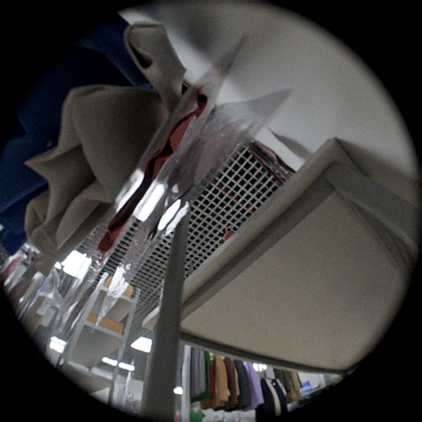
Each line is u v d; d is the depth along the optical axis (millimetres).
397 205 221
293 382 2738
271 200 427
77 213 331
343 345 832
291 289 565
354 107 218
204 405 2085
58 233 279
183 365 2344
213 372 2386
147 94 438
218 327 655
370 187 270
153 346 199
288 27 173
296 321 663
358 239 478
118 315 1993
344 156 366
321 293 585
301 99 329
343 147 366
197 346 666
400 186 277
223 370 2309
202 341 682
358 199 280
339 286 574
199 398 2014
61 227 281
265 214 428
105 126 289
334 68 182
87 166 326
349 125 270
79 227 417
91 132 247
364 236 474
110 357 4891
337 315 666
